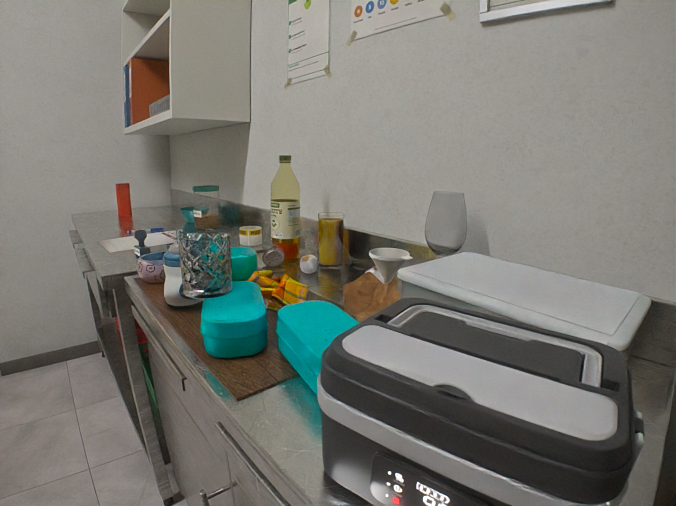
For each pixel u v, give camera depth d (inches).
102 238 48.86
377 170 35.37
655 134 18.02
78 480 44.56
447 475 8.46
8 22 55.59
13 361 67.37
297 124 44.00
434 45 28.36
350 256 38.82
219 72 47.58
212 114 48.31
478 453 7.93
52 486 42.47
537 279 18.87
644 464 11.52
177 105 44.89
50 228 69.57
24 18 57.26
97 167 73.84
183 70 44.32
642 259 19.59
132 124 63.10
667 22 16.27
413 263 32.53
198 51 44.99
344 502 11.16
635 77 18.23
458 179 28.88
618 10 18.04
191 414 25.99
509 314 15.03
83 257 45.68
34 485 41.90
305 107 42.35
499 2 23.46
